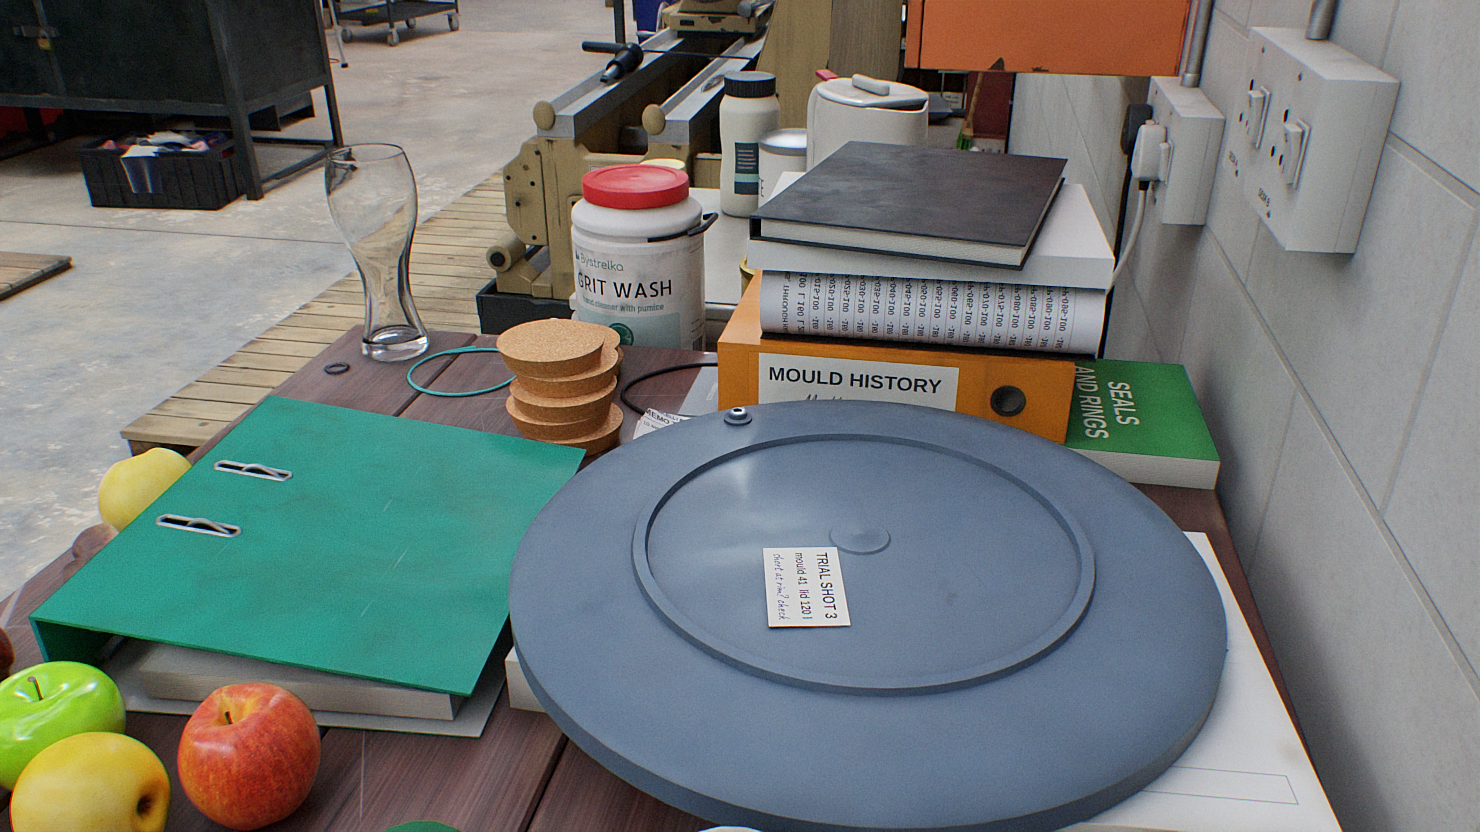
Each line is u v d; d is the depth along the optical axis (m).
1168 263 1.389
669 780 0.593
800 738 0.605
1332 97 0.725
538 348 1.018
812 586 0.718
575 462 0.958
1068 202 1.087
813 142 1.477
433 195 4.829
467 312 3.395
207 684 0.734
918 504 0.808
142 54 4.540
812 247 0.965
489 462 0.939
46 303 3.703
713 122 2.505
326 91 5.271
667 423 0.984
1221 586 0.782
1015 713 0.622
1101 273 0.935
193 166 4.543
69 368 3.251
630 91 2.616
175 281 3.888
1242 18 1.132
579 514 0.805
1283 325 0.910
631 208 1.234
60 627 0.733
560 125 2.250
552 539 0.778
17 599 0.847
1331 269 0.811
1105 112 2.085
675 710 0.624
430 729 0.721
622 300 1.268
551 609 0.708
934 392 1.004
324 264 4.047
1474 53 0.617
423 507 0.869
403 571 0.797
